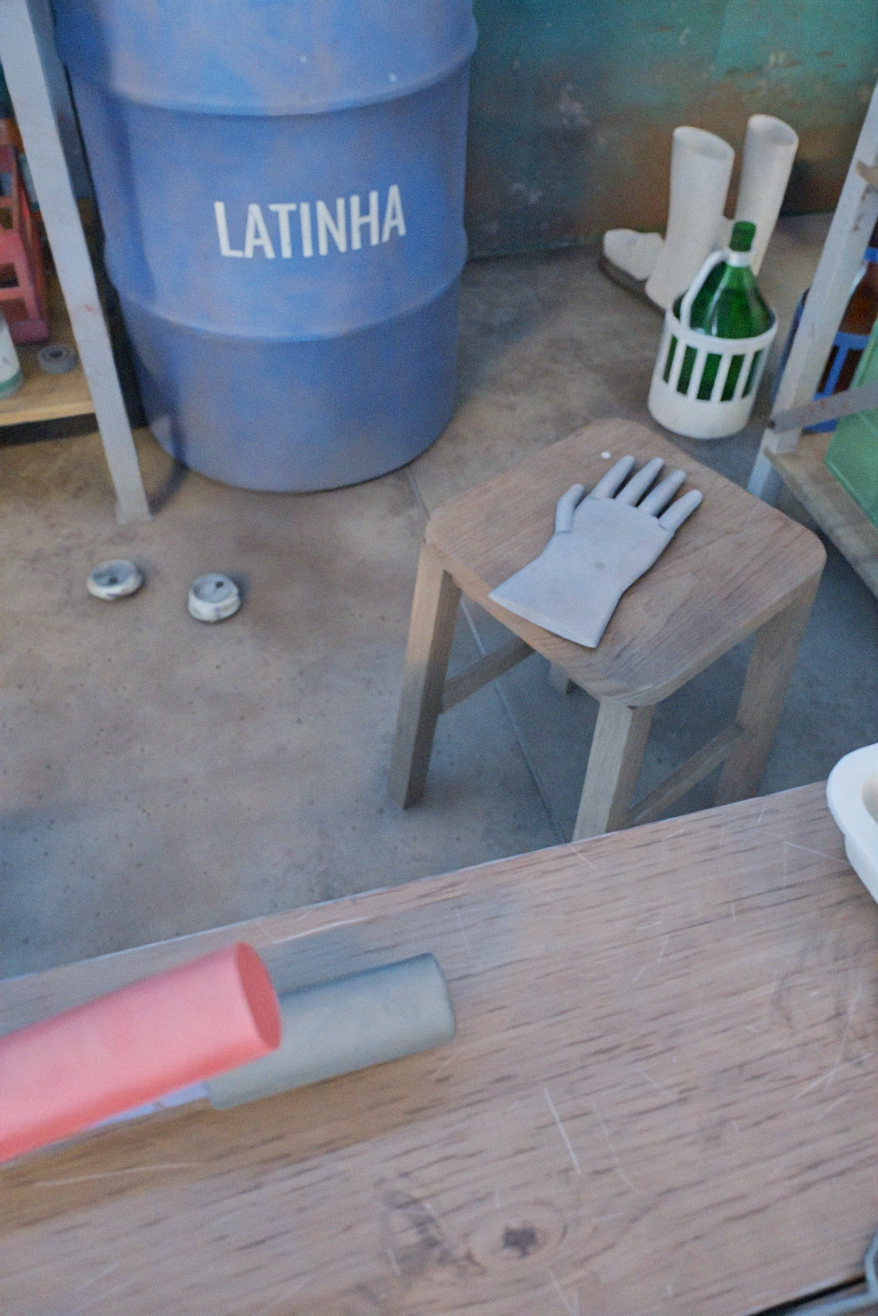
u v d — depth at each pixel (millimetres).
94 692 1376
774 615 983
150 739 1326
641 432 1037
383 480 1683
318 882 1196
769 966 334
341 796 1275
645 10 1913
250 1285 272
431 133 1338
